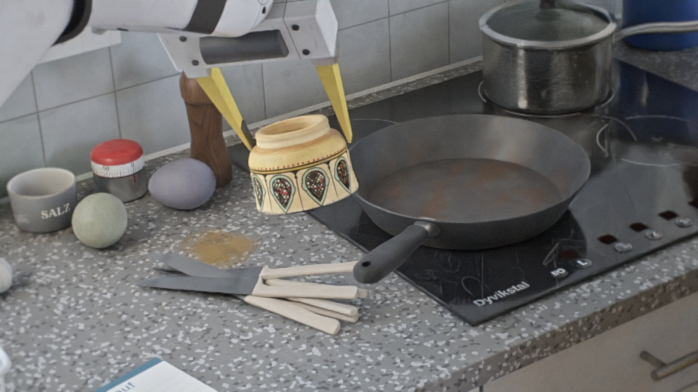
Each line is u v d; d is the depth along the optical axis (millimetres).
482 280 1502
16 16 682
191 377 1362
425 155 1750
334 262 1562
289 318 1464
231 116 1227
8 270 1533
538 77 1849
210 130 1704
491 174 1712
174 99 1811
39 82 1700
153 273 1558
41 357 1419
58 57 1651
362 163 1693
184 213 1681
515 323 1436
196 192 1658
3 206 1719
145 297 1514
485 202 1648
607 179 1697
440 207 1642
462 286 1493
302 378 1366
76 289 1535
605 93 1898
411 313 1462
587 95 1870
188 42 1137
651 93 1918
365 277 1360
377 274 1362
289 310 1458
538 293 1474
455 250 1562
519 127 1737
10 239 1643
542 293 1474
